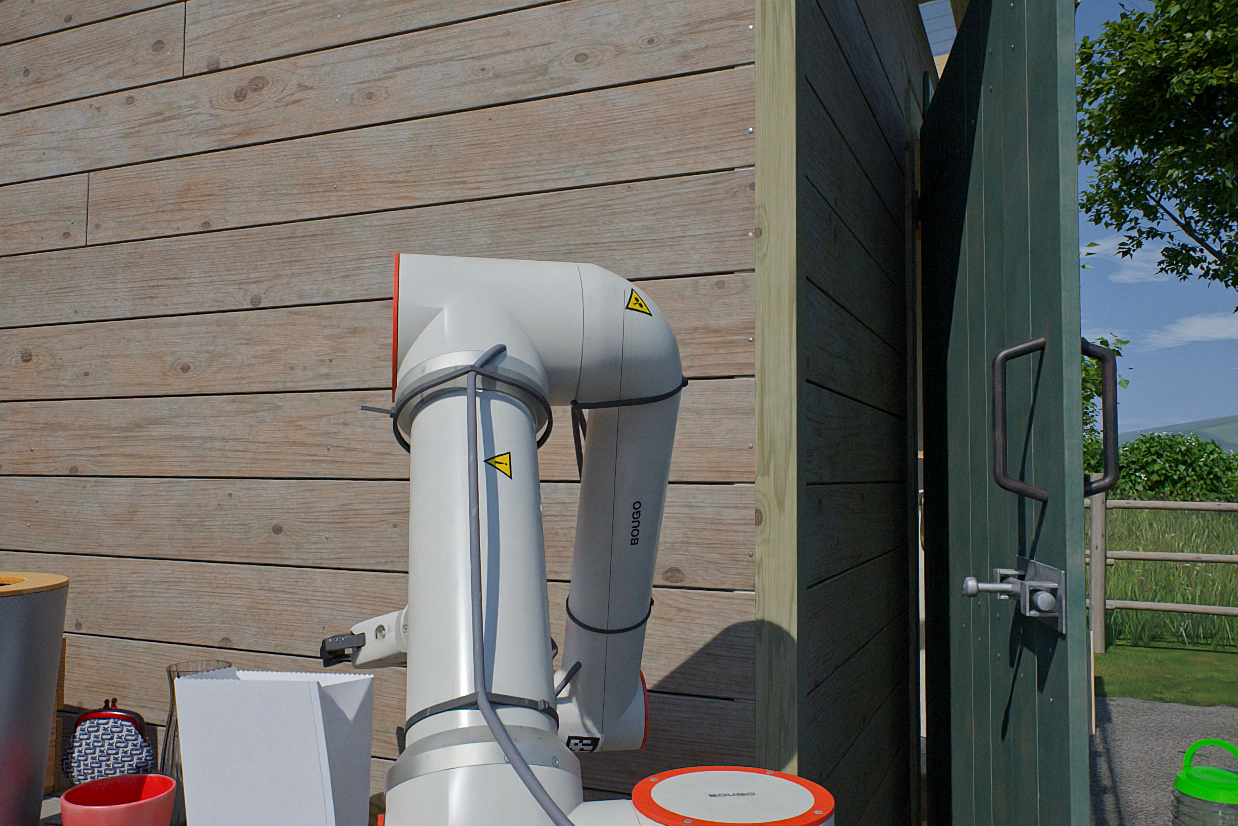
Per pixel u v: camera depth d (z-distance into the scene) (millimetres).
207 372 1422
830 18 1293
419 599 624
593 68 1202
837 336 1302
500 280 750
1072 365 964
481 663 572
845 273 1358
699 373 1126
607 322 756
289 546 1347
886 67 1737
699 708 1104
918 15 2195
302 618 1330
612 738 955
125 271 1499
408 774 548
